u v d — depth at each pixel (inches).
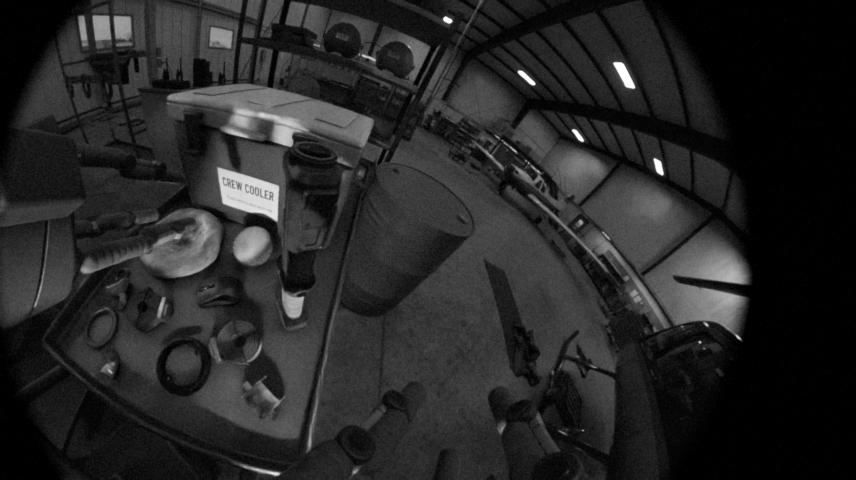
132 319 7.88
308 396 11.07
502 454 32.78
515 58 235.96
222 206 16.42
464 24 221.53
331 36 28.08
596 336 109.56
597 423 45.23
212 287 11.88
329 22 303.34
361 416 33.84
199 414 7.34
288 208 5.49
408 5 20.45
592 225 302.18
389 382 41.20
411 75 396.50
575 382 61.10
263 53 195.58
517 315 77.63
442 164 218.34
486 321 67.31
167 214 14.82
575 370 67.38
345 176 13.74
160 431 4.96
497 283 88.30
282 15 30.32
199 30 89.04
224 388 9.15
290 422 9.46
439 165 206.71
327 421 31.02
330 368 39.04
